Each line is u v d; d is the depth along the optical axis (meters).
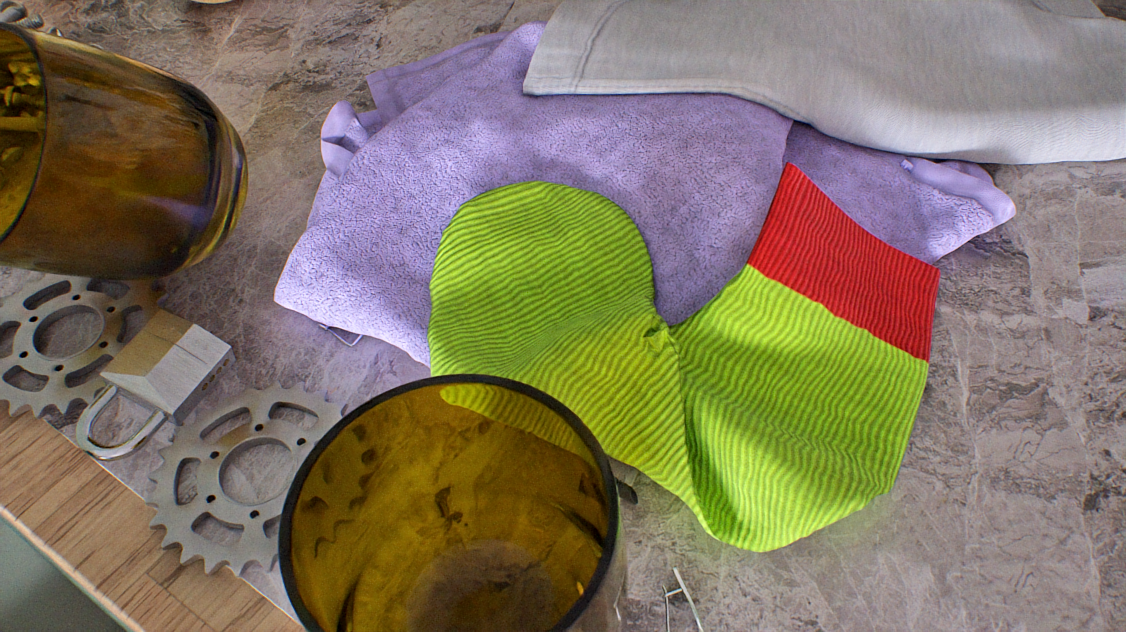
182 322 0.356
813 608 0.298
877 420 0.332
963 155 0.396
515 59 0.428
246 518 0.320
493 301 0.351
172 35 0.486
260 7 0.497
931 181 0.388
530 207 0.372
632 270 0.357
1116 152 0.396
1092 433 0.329
